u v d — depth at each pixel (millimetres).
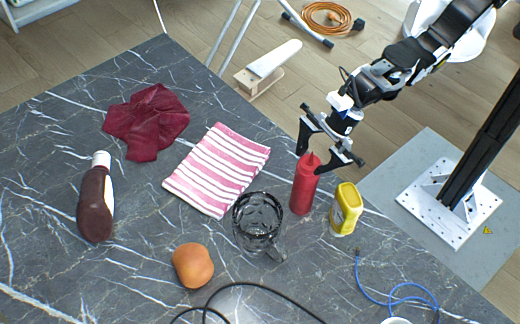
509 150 2175
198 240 1028
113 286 957
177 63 1365
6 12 2387
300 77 2400
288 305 951
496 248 1336
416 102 2333
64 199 1074
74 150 1159
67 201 1071
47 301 932
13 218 1039
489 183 1473
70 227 1032
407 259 1026
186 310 929
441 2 2471
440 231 1349
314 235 1050
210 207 1062
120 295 947
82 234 948
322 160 2086
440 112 2299
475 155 1212
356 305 958
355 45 2573
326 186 1131
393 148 2148
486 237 1356
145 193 1094
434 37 980
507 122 1100
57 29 2533
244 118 1249
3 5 2355
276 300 956
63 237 1017
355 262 1010
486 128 1152
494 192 1453
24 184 1093
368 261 1018
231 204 1082
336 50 2541
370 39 2611
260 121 1246
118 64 1350
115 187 1100
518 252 1859
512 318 1697
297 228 1058
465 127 2247
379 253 1031
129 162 1145
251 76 2233
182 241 1025
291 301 951
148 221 1050
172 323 915
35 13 2507
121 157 1153
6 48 2423
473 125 2258
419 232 1355
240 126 1232
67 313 920
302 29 2618
